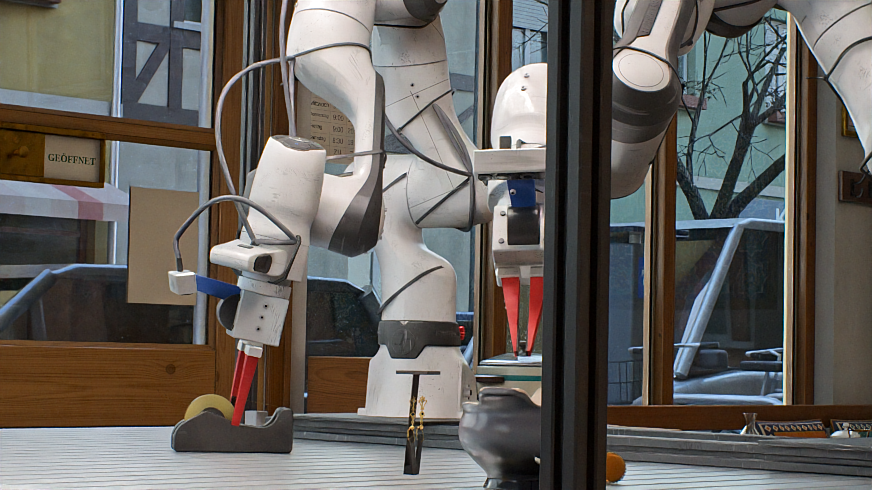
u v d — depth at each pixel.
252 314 2.511
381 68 2.908
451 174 2.903
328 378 4.944
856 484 2.128
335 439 2.902
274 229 2.505
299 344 4.997
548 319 1.222
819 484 2.114
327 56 2.664
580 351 1.206
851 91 2.373
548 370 1.219
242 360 2.565
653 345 6.142
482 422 1.894
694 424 5.999
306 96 5.033
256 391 3.432
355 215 2.588
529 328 2.008
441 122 2.884
